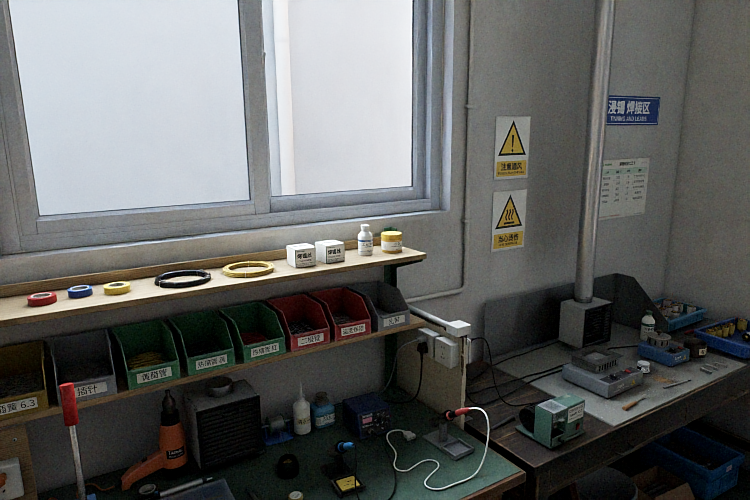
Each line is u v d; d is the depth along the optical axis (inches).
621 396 81.58
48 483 62.82
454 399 75.21
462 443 69.67
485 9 83.77
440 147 86.89
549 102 94.78
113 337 61.52
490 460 66.69
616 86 103.52
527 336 99.71
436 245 87.11
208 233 69.60
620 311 111.12
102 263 61.63
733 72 107.66
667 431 84.12
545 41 91.65
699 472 105.02
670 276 123.64
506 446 69.58
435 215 85.89
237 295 70.86
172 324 62.62
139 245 63.38
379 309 80.07
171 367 58.13
